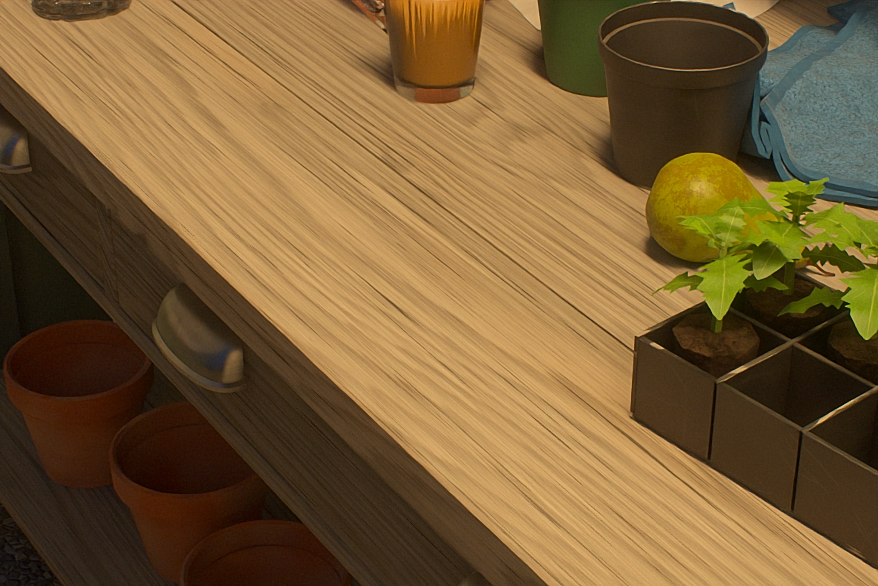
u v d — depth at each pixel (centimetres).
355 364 103.1
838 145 121.4
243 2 142.8
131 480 185.2
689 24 121.4
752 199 96.9
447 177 120.4
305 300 108.4
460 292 109.2
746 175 120.7
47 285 254.8
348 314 107.2
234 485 184.3
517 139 124.7
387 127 126.1
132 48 136.1
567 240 114.0
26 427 214.7
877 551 88.6
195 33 138.2
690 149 116.6
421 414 99.3
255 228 115.1
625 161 119.2
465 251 112.9
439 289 109.4
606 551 90.2
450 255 112.6
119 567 194.8
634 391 98.0
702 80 113.2
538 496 93.6
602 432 98.0
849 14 139.0
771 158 122.6
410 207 117.3
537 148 123.7
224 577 179.5
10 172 144.2
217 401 127.1
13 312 252.4
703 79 113.2
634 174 119.1
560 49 128.8
